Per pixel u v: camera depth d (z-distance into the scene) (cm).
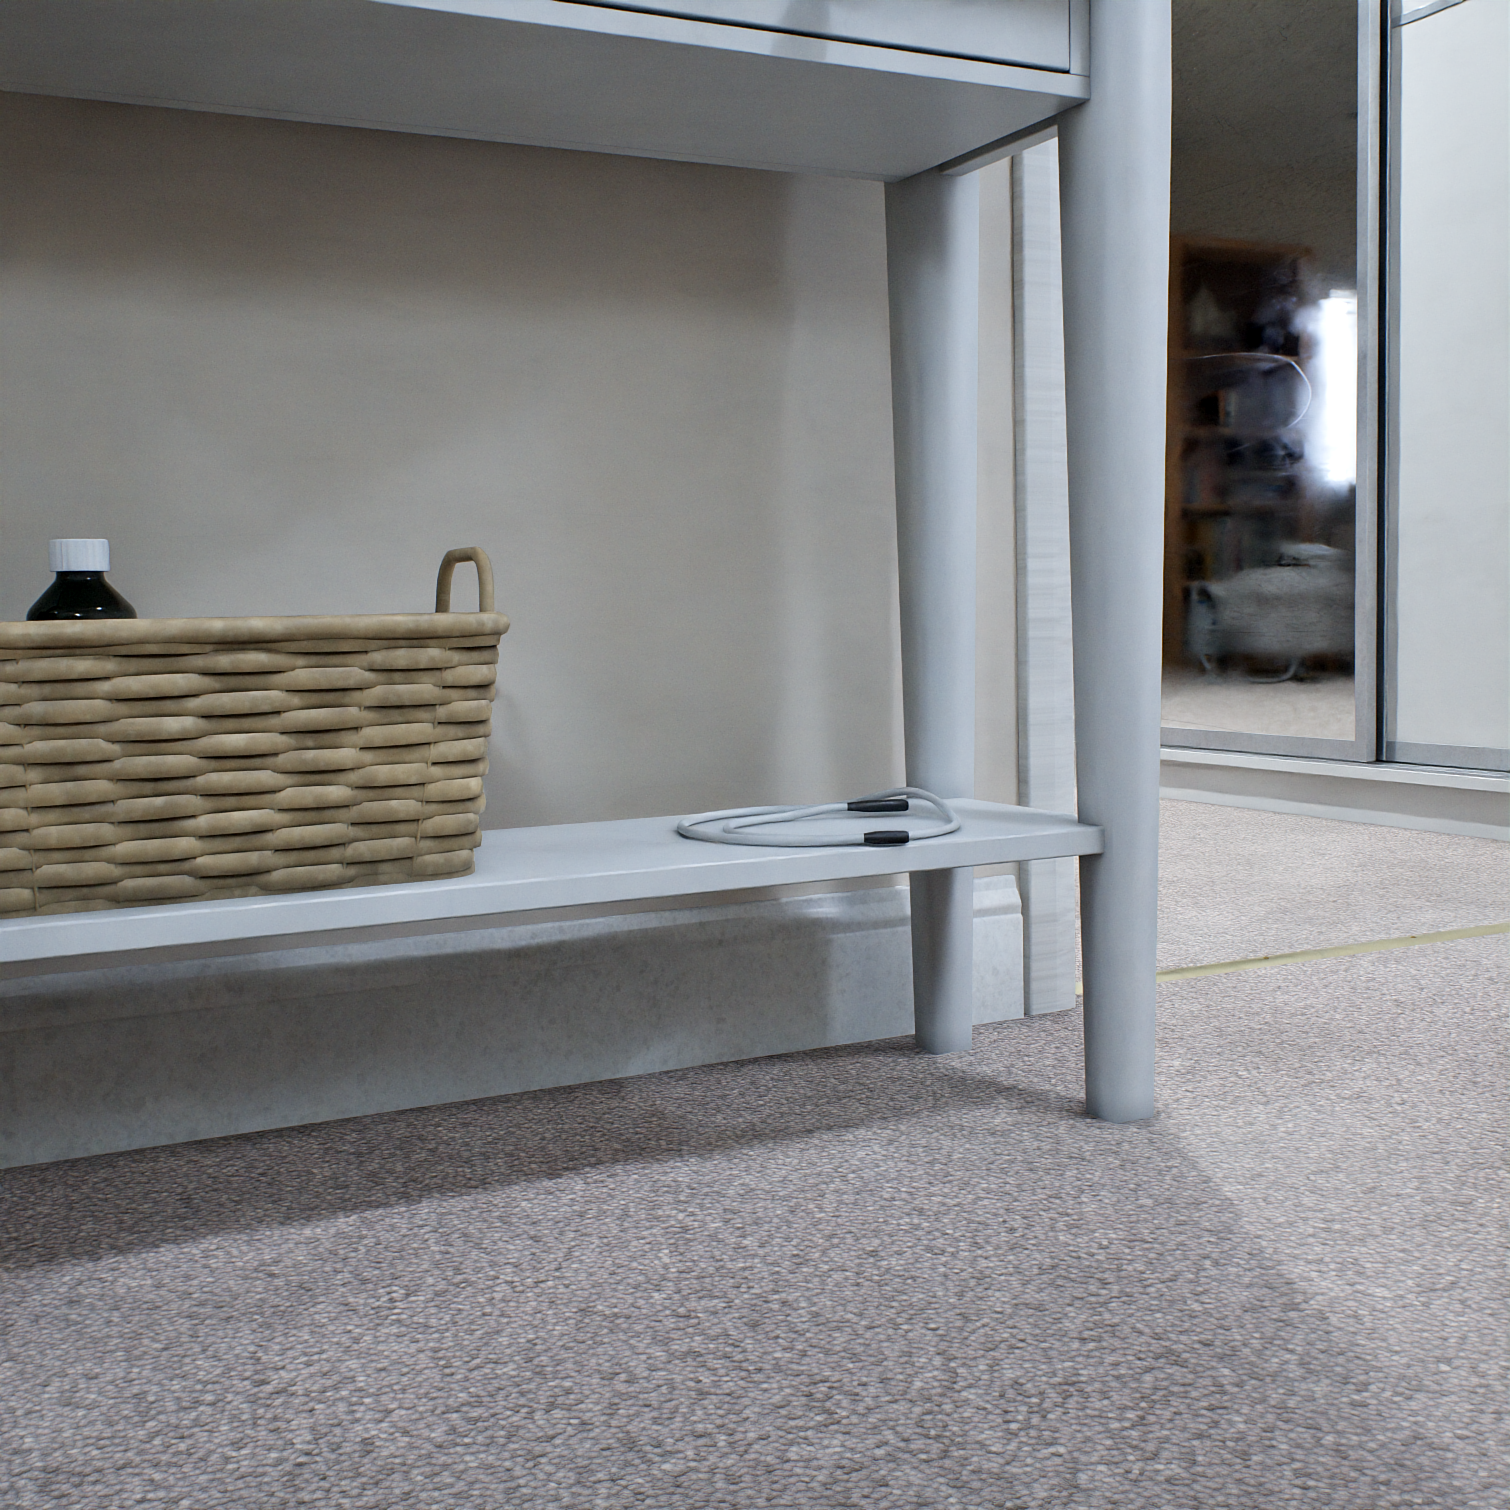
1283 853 245.1
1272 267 288.2
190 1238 100.9
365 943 125.9
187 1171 113.3
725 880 105.6
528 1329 87.0
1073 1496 69.5
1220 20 295.7
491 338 127.9
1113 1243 96.9
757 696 139.4
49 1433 76.9
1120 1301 88.9
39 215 113.9
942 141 123.4
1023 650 149.5
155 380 117.7
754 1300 90.0
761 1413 77.3
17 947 88.0
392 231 124.2
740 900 139.8
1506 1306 87.2
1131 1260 94.4
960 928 138.9
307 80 106.3
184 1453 74.8
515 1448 74.6
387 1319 88.6
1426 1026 144.4
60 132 114.2
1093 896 119.7
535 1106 126.6
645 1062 135.0
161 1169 113.9
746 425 137.5
